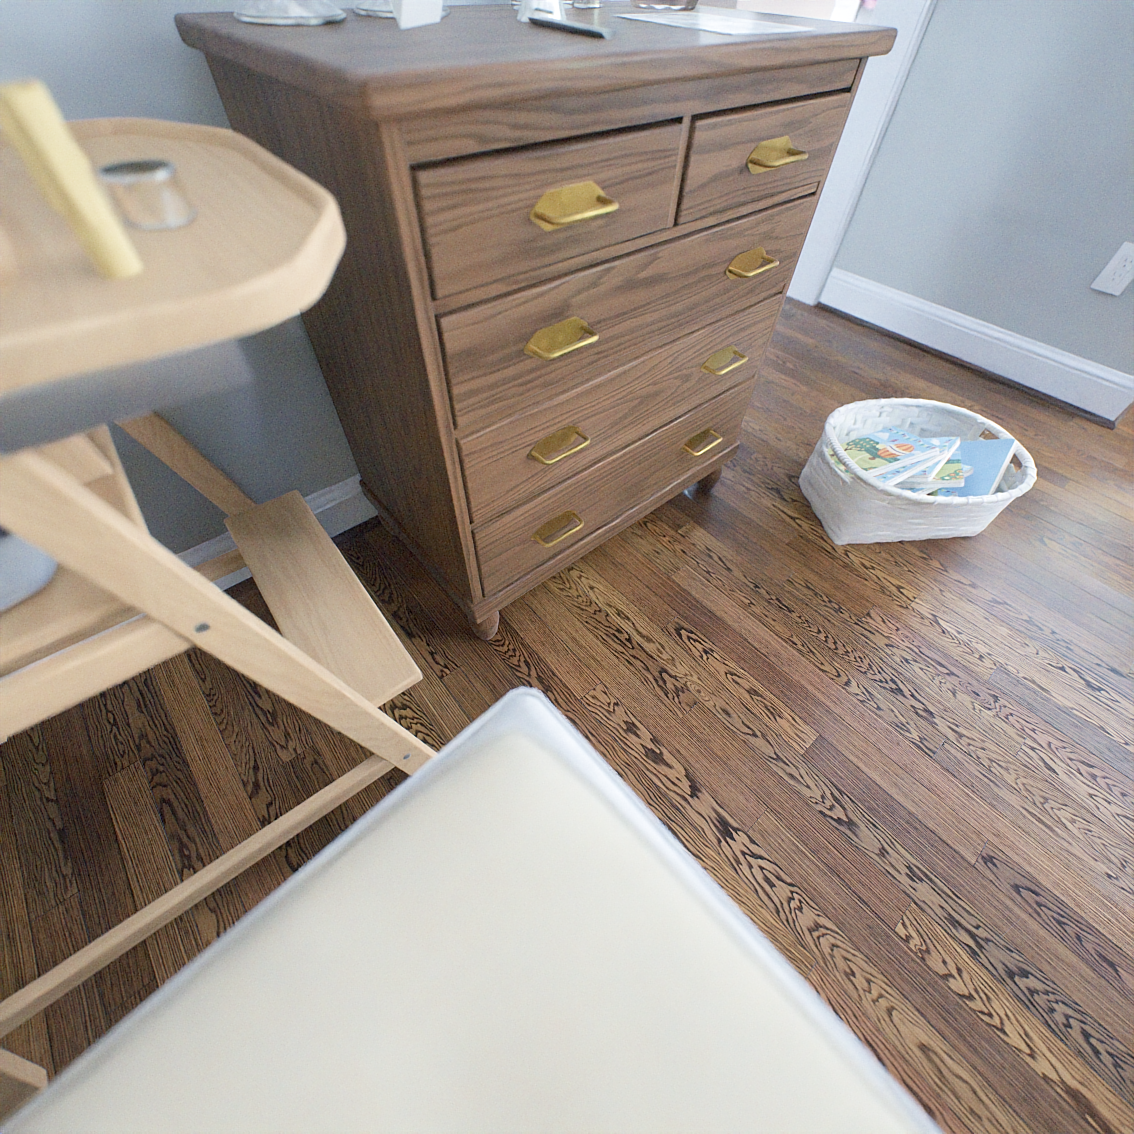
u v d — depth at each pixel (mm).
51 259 316
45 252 322
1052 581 1142
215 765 845
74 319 246
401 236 444
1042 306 1524
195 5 582
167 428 668
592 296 624
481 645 1001
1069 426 1524
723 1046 201
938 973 697
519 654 991
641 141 538
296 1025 200
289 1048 196
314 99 441
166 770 838
